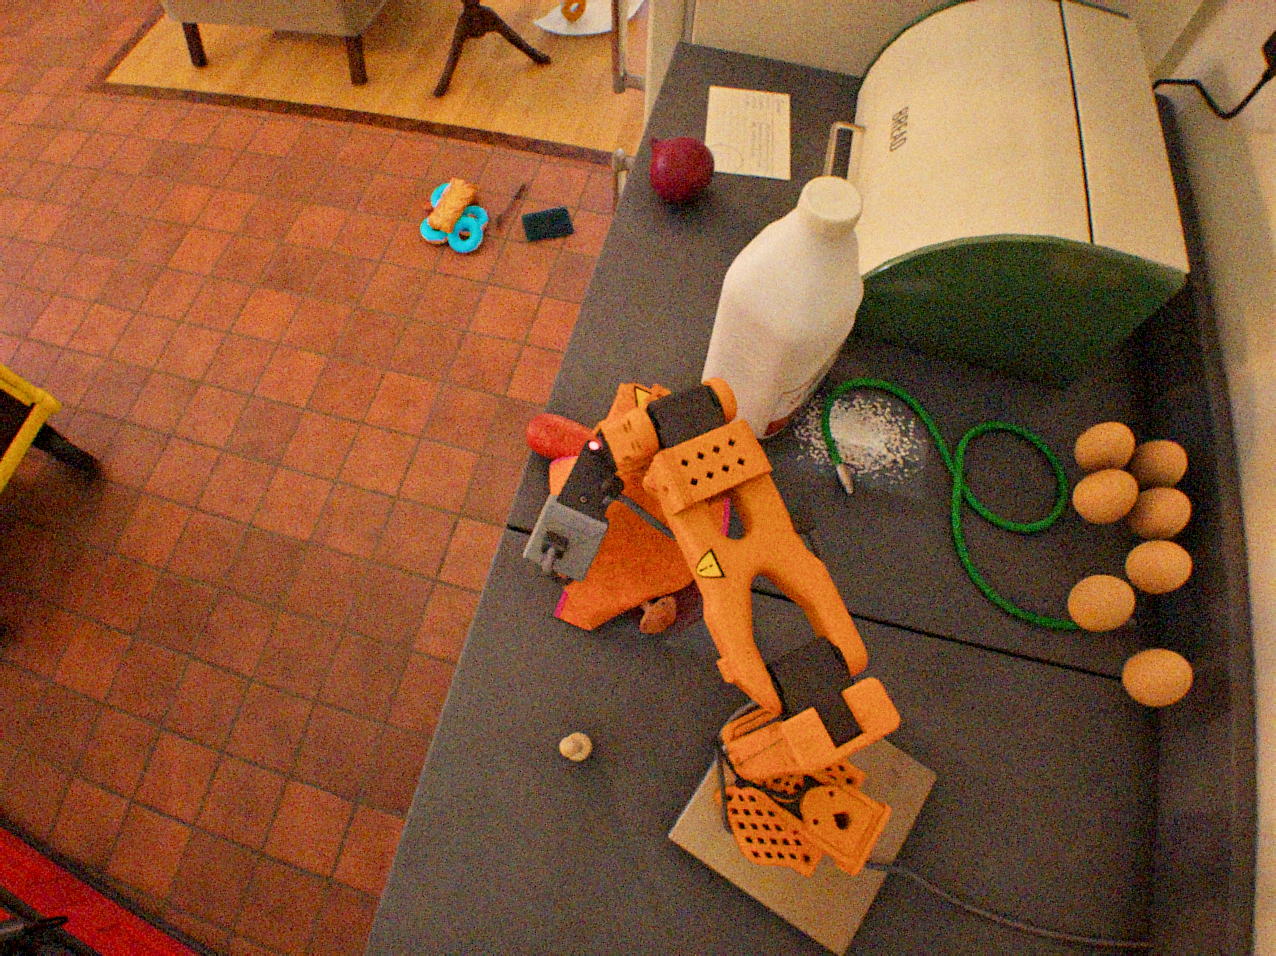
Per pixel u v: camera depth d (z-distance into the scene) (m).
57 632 1.429
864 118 0.737
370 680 1.406
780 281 0.458
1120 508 0.511
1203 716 0.478
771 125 0.789
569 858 0.491
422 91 2.117
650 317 0.680
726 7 0.826
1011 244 0.510
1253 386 0.531
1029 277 0.534
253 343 1.733
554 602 0.568
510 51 2.197
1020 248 0.510
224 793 1.309
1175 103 0.713
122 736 1.346
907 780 0.498
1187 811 0.465
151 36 2.284
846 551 0.586
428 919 0.473
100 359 1.716
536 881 0.485
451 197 1.810
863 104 0.760
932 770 0.516
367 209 1.914
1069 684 0.541
